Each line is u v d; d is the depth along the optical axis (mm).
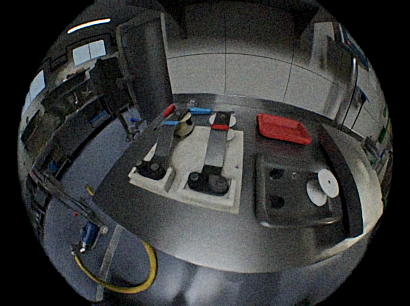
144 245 696
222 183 170
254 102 462
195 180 181
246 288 443
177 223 176
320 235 113
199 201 191
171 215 187
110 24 1086
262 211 155
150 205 200
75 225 667
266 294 348
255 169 247
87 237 540
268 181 220
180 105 532
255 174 238
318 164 206
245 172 244
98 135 2168
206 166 225
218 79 445
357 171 116
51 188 332
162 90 969
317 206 157
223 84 457
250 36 267
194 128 365
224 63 384
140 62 727
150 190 218
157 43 630
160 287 460
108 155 1591
